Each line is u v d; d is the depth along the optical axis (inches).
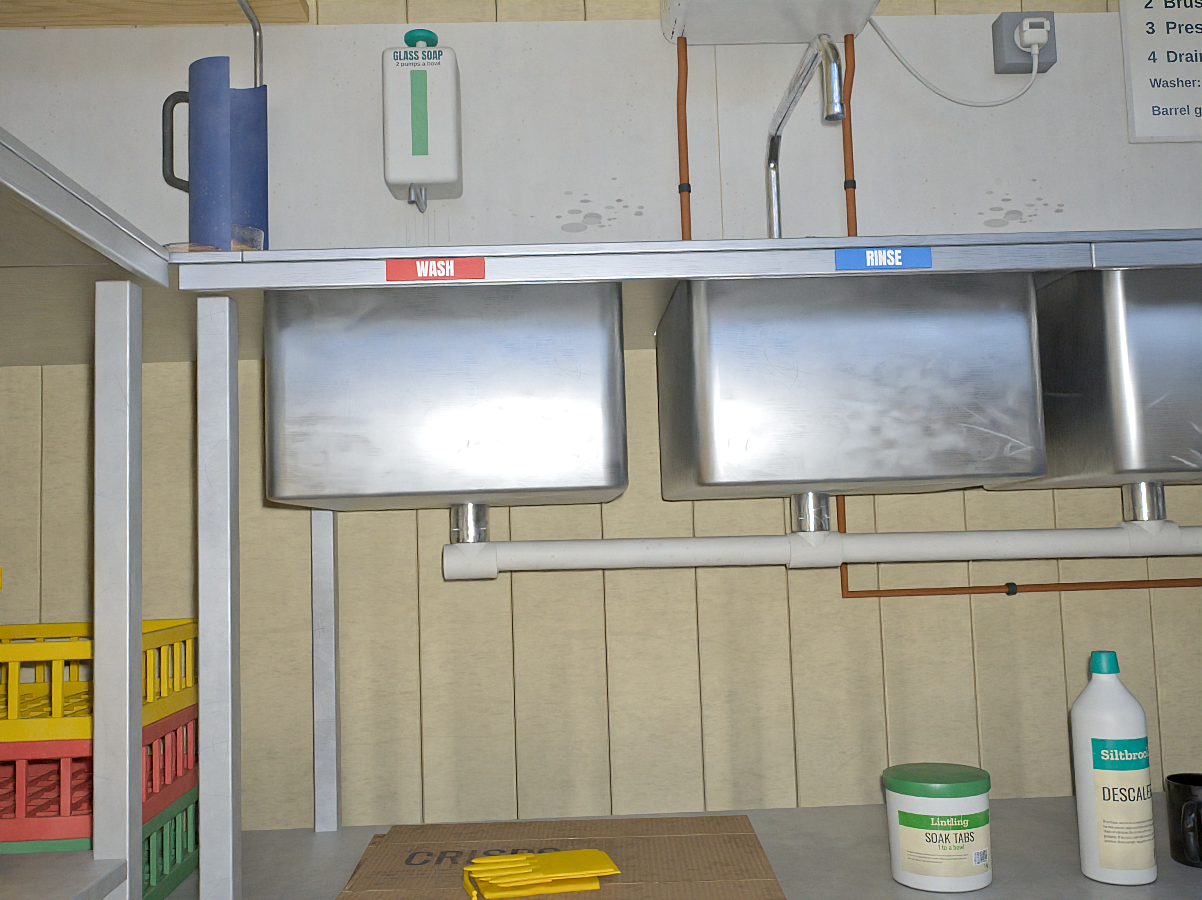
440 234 69.29
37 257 43.29
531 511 68.22
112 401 41.91
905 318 48.08
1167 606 69.07
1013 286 48.36
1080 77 71.54
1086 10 72.07
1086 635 68.75
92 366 68.03
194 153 63.43
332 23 70.30
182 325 57.16
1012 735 68.10
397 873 53.07
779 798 67.31
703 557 59.02
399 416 46.99
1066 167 71.02
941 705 68.10
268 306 47.53
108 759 40.84
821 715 67.80
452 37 70.35
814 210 70.23
